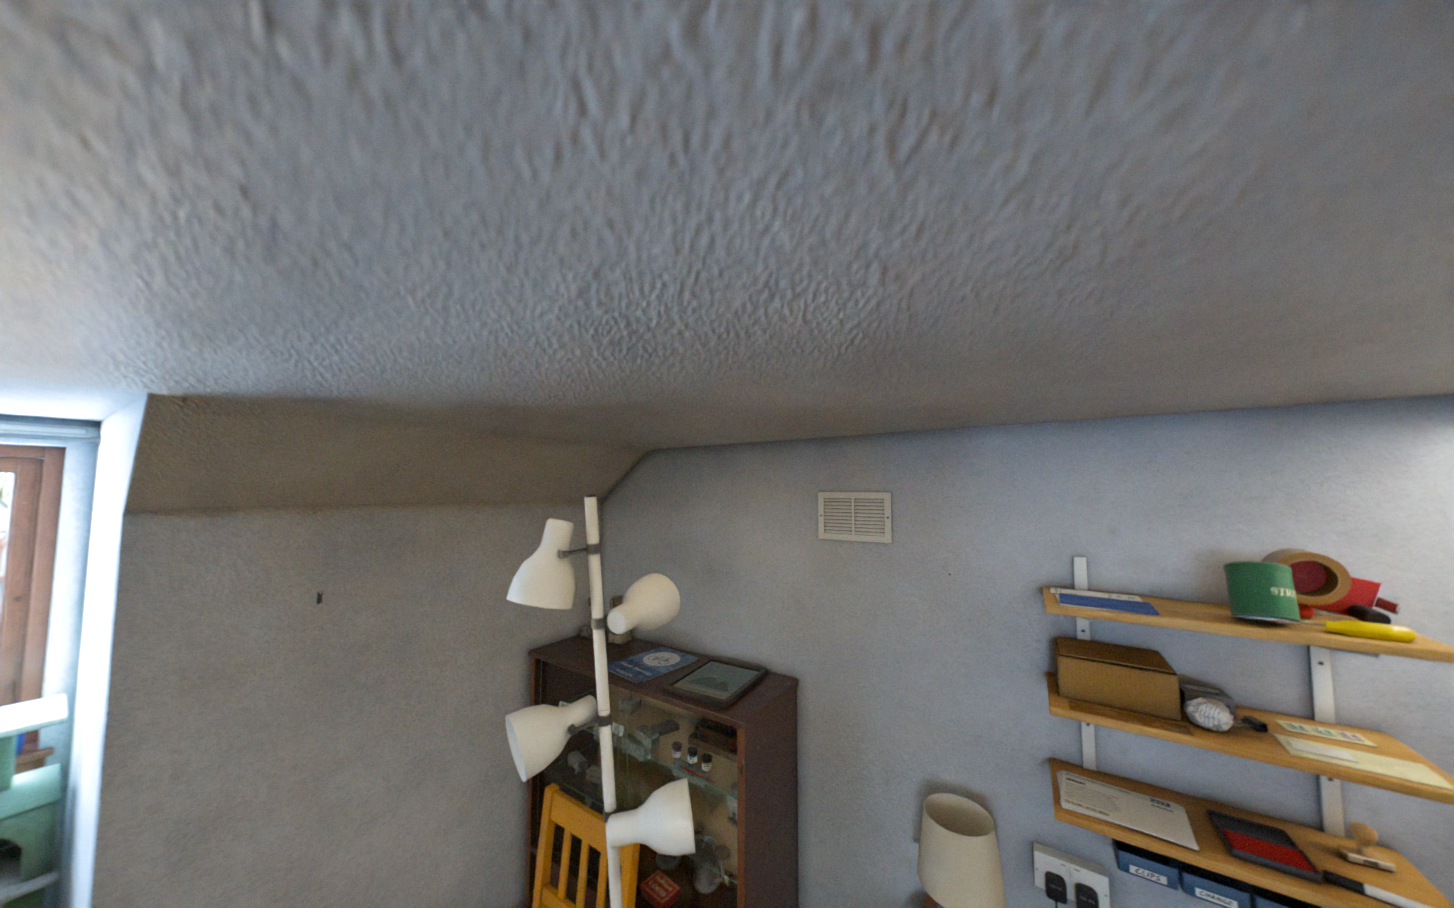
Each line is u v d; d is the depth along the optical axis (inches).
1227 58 7.65
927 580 53.46
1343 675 36.10
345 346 23.03
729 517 69.49
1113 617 36.94
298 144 9.59
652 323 19.79
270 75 8.00
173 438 37.57
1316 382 30.19
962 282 15.86
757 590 66.10
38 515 66.90
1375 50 7.51
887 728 55.08
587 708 38.27
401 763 57.45
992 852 42.83
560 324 19.93
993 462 50.33
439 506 62.08
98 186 10.93
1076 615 38.27
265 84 8.18
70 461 66.53
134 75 8.00
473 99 8.48
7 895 50.30
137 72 7.95
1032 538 47.97
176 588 42.81
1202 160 10.01
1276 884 31.43
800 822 60.60
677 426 51.24
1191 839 34.93
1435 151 9.73
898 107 8.64
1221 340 21.87
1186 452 41.79
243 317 19.19
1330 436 37.11
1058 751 45.83
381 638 56.14
